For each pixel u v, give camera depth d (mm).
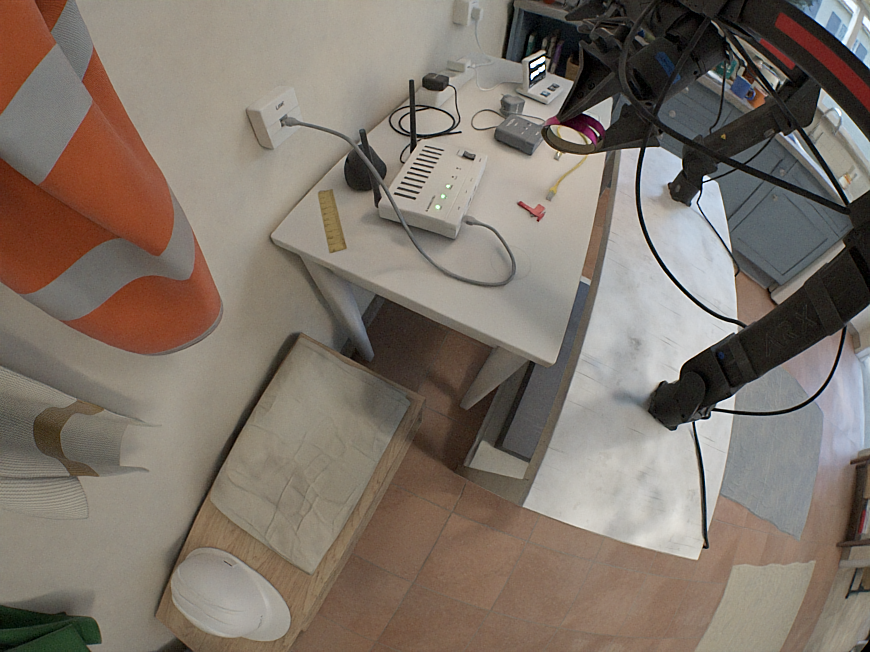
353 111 576
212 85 281
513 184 564
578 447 350
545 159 603
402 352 1217
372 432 646
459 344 1235
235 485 545
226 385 580
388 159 586
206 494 608
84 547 243
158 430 420
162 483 449
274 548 502
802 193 100
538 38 1422
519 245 503
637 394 377
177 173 306
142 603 377
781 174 820
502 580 868
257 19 269
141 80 192
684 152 465
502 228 517
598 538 918
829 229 771
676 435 350
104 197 125
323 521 562
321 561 536
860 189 638
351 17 406
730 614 630
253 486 559
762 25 80
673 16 154
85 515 174
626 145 280
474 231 512
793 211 910
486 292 465
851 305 94
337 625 775
